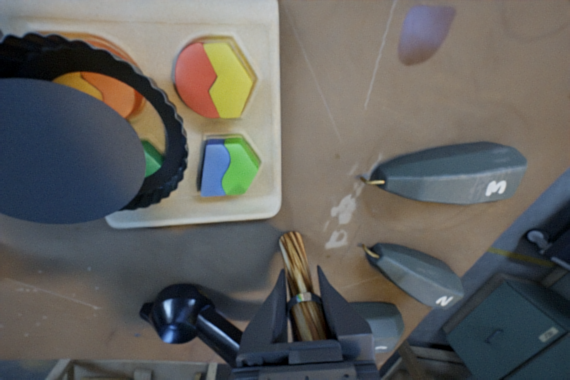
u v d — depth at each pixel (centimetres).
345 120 21.2
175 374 146.7
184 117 18.4
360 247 28.6
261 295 30.8
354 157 23.0
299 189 24.0
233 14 15.3
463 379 190.2
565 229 146.0
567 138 24.3
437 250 30.1
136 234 24.6
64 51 14.4
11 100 14.2
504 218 28.6
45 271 25.6
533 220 140.4
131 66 15.0
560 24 19.5
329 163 23.0
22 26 14.9
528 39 19.7
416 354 171.5
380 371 208.0
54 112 15.1
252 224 25.4
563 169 26.0
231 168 19.5
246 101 18.2
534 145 24.3
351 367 11.4
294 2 16.9
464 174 19.6
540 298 143.5
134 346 32.9
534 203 134.4
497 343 147.9
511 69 20.6
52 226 23.3
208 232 25.4
